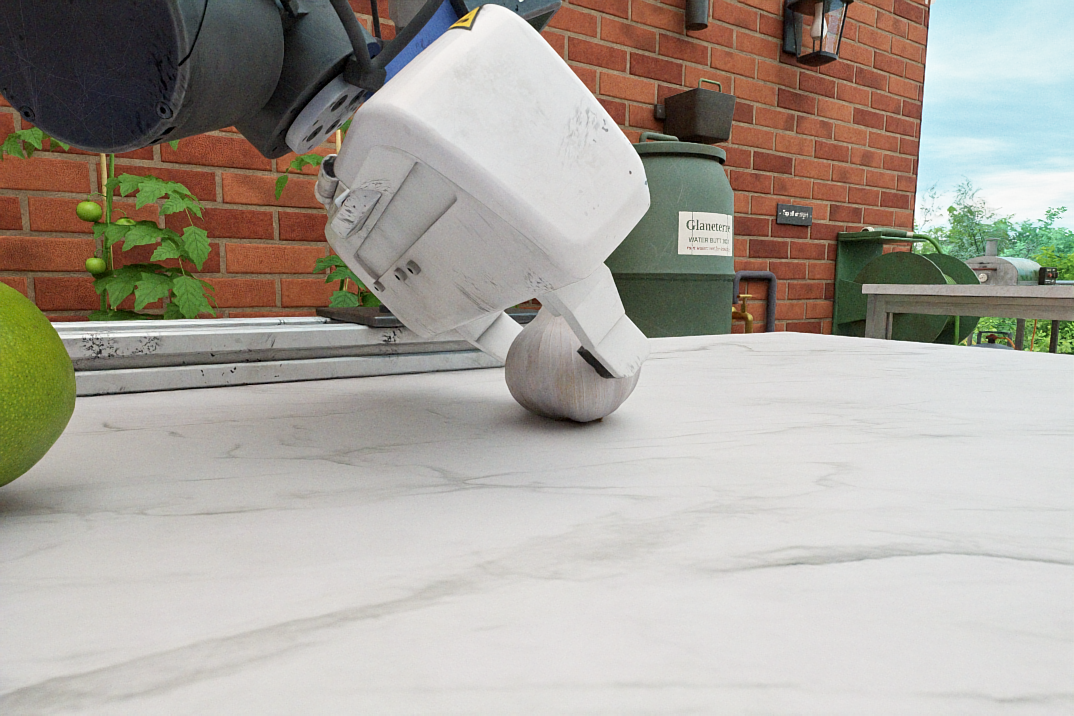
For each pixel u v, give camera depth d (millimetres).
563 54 1863
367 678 99
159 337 341
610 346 237
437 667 102
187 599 122
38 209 1273
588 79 1915
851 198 2645
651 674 100
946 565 140
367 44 233
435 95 168
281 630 112
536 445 238
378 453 226
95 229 1056
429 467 209
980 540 153
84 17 161
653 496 183
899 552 146
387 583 129
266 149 238
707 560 141
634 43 1991
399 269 280
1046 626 115
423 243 239
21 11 162
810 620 117
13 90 171
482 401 323
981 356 539
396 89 170
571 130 175
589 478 199
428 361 420
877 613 119
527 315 441
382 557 142
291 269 1533
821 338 700
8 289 160
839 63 2515
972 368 463
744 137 2284
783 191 2421
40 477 196
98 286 1056
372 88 231
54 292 1300
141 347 337
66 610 118
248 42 187
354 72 227
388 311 438
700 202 1601
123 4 158
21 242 1264
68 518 163
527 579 132
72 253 1309
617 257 1640
